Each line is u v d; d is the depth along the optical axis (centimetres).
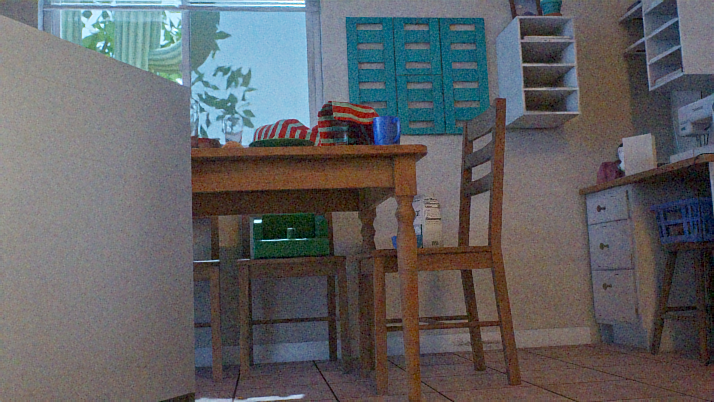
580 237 346.3
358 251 331.3
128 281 137.0
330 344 315.4
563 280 342.8
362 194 284.4
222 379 272.2
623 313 312.0
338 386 242.4
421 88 341.6
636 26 362.3
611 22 360.7
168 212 150.2
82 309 125.4
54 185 121.6
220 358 267.5
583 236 346.6
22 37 117.6
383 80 339.6
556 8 327.7
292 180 207.0
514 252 341.1
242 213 279.5
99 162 132.2
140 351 138.6
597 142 352.8
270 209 281.1
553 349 324.1
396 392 224.9
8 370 110.0
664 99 360.0
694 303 304.1
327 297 317.5
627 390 210.7
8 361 110.1
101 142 133.1
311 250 281.1
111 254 133.2
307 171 207.9
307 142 206.4
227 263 322.9
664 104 359.7
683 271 305.0
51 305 119.0
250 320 310.9
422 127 339.4
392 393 223.4
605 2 361.5
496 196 234.3
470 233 339.3
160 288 145.8
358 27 342.9
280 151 201.5
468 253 231.8
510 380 228.8
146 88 146.6
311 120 343.2
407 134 340.4
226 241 323.9
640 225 304.7
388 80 339.9
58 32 334.3
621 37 360.6
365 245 283.4
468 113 343.2
